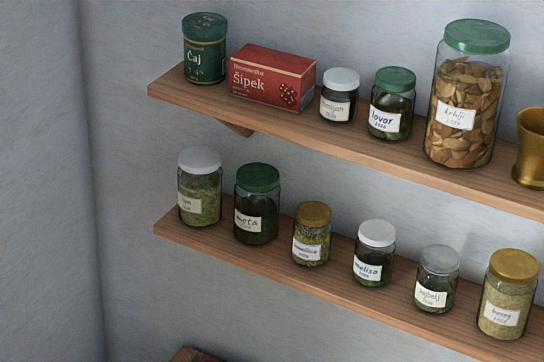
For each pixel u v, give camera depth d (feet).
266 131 5.242
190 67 5.499
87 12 6.249
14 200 6.291
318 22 5.399
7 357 6.758
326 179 5.928
